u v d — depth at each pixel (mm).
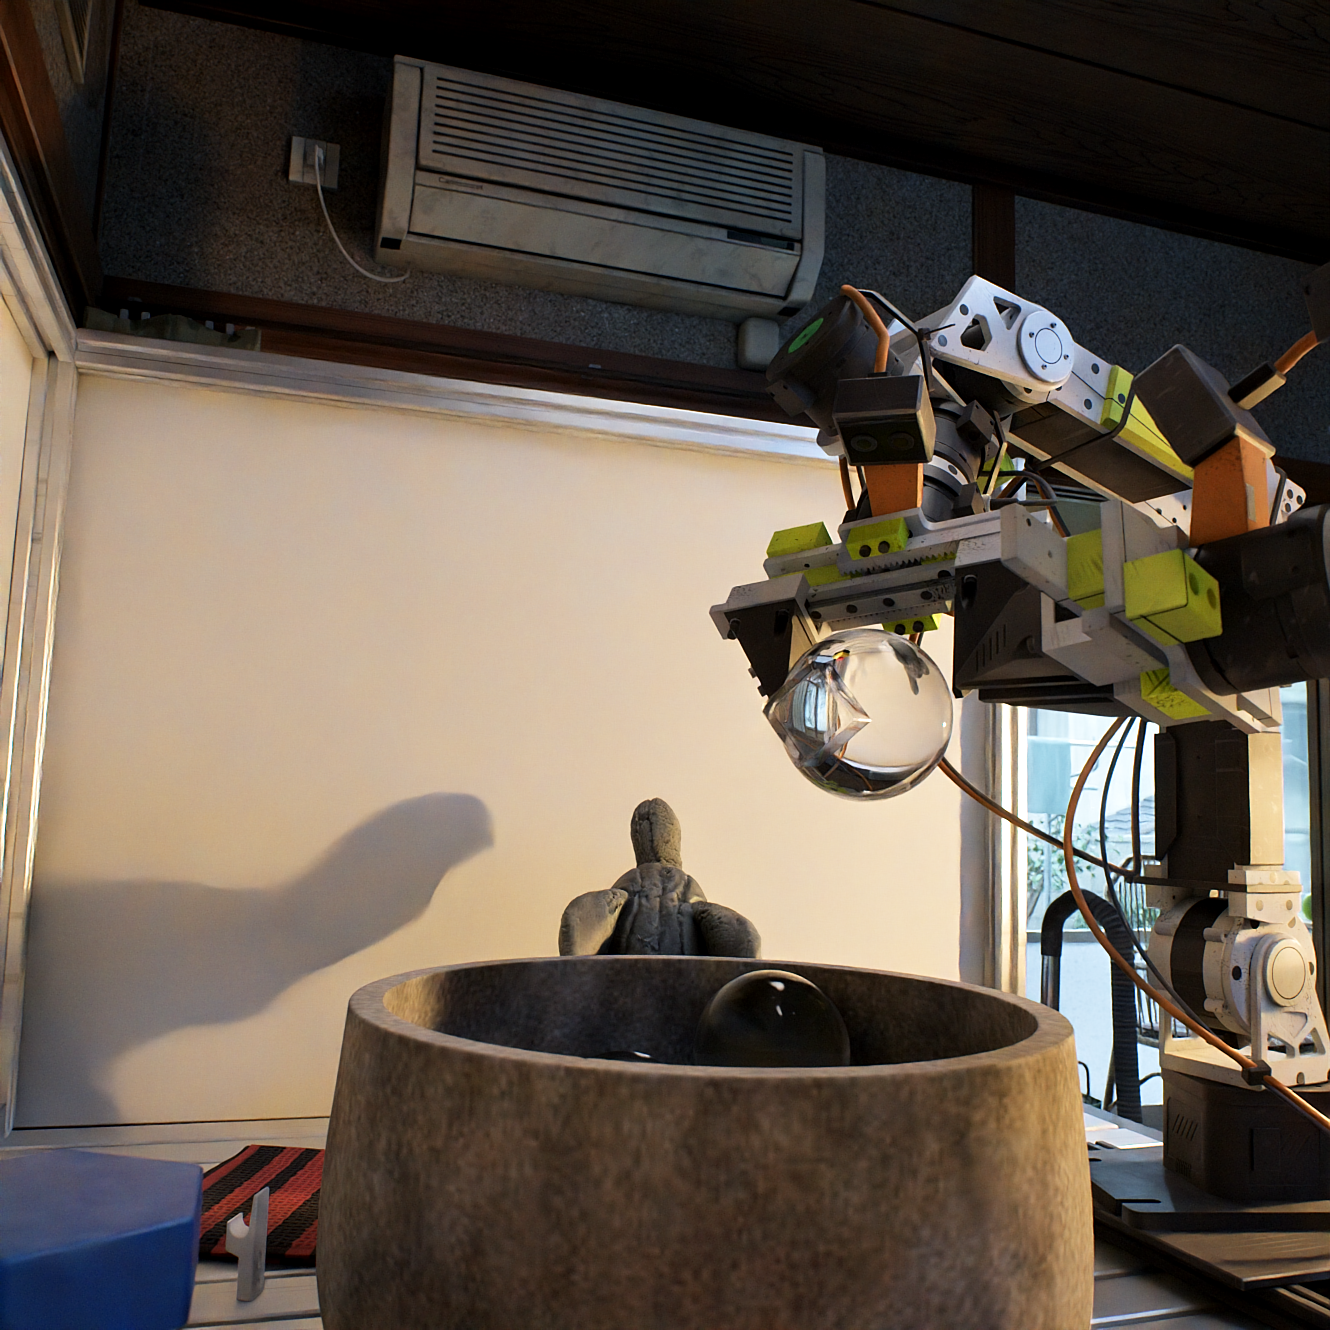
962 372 714
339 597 1034
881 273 2459
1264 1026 729
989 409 694
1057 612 441
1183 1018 715
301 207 2093
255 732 1002
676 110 2312
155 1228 285
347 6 2098
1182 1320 633
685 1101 376
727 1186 371
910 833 1185
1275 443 2756
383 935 1018
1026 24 2088
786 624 617
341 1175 444
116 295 1955
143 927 960
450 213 2005
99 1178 317
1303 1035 745
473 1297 383
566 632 1095
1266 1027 730
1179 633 405
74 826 951
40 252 802
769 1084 378
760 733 1145
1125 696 473
